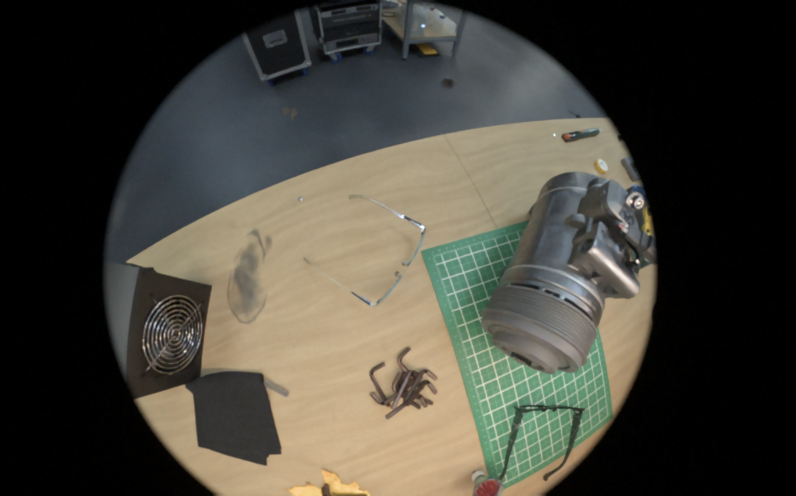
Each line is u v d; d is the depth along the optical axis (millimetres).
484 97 1577
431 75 1614
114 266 193
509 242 362
